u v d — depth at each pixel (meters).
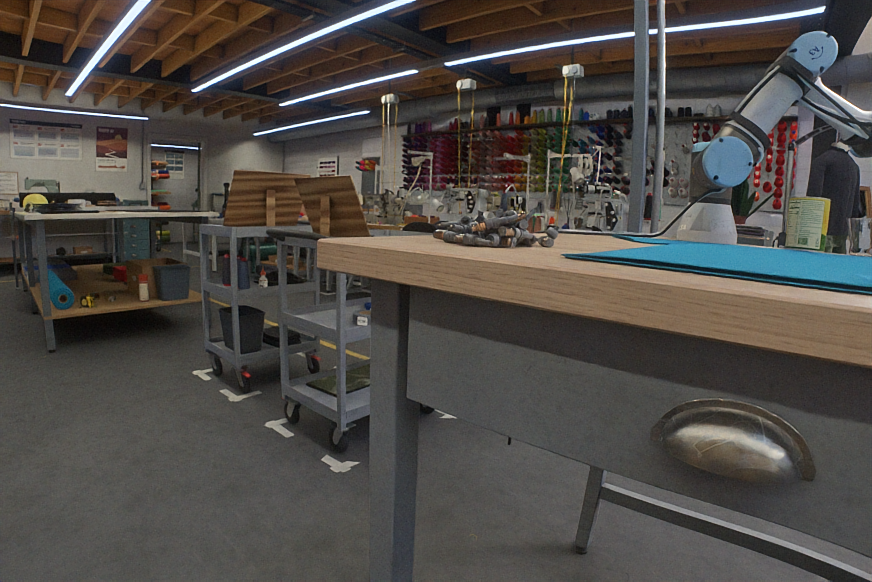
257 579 1.034
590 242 0.601
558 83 4.694
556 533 1.270
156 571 1.004
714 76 3.641
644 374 0.285
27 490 1.229
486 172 5.776
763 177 3.739
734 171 0.715
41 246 2.404
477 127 5.850
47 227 5.887
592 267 0.298
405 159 6.739
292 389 1.836
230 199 2.149
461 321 0.382
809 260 0.439
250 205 2.249
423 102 5.915
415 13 3.767
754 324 0.215
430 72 5.080
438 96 5.841
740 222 2.982
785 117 3.409
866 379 0.198
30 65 4.003
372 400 0.486
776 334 0.207
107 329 3.125
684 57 3.924
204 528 1.204
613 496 1.106
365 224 1.639
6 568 0.940
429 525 1.313
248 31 4.173
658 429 0.278
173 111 7.090
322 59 4.596
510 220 0.426
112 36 2.959
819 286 0.235
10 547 1.002
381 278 0.400
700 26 2.523
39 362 2.331
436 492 1.491
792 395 0.223
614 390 0.299
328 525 1.286
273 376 2.483
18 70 4.273
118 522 1.163
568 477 1.584
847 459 0.205
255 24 3.737
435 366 0.406
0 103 4.733
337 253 0.437
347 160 7.600
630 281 0.260
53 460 1.414
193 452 1.622
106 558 1.015
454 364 0.391
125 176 6.678
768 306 0.209
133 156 6.723
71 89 4.301
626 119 4.403
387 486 0.485
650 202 2.702
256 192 2.231
